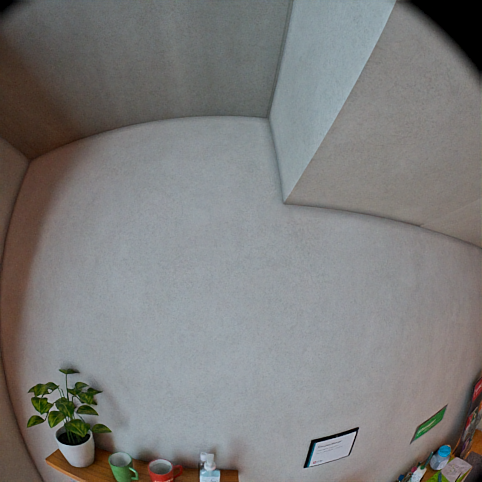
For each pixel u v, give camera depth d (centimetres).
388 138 23.3
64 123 57.6
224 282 58.8
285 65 36.3
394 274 56.0
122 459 44.8
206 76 47.7
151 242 61.5
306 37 19.7
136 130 68.8
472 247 53.2
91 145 69.5
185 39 31.7
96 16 15.1
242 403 53.8
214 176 63.5
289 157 50.6
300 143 41.2
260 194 61.9
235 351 56.1
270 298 57.6
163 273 60.0
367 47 8.4
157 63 40.3
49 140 64.5
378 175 36.1
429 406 45.0
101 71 38.2
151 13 19.9
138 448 52.4
